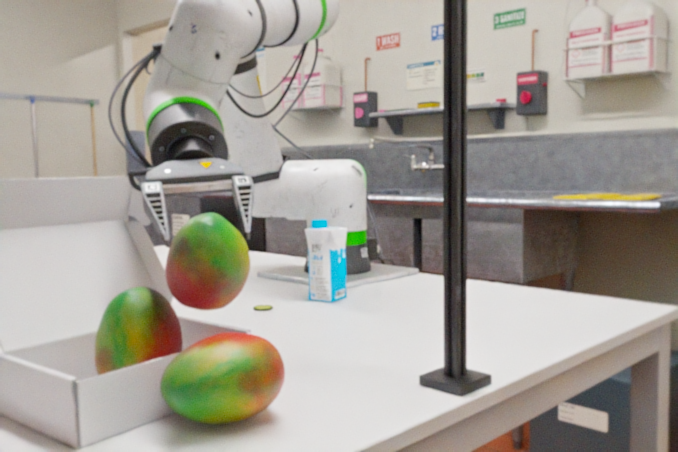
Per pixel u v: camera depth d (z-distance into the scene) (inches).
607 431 82.60
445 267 29.14
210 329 31.47
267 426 25.28
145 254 34.33
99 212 33.75
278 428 25.07
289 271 59.92
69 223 32.67
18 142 184.42
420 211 102.55
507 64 114.08
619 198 84.32
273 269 61.26
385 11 131.52
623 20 94.07
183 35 34.46
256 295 51.32
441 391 28.88
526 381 31.05
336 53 141.50
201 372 23.59
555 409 87.17
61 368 28.95
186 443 23.86
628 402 80.53
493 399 29.10
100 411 24.10
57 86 191.36
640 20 92.42
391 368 32.26
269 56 156.42
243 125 56.05
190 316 44.38
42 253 30.79
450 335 29.44
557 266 99.18
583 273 107.58
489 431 29.73
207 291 26.77
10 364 26.05
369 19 134.50
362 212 58.39
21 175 185.42
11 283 28.95
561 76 100.43
